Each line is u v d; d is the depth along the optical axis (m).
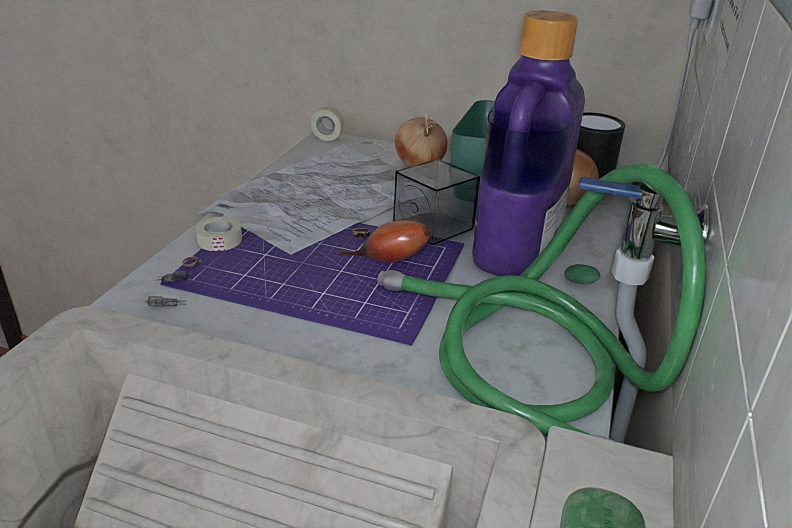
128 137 1.415
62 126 1.462
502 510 0.477
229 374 0.602
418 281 0.734
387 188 0.996
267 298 0.739
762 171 0.420
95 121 1.424
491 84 1.106
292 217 0.898
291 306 0.728
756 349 0.353
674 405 0.556
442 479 0.563
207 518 0.594
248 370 0.596
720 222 0.527
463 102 1.137
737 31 0.622
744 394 0.358
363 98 1.194
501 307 0.722
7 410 0.575
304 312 0.719
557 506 0.481
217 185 1.399
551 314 0.697
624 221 0.931
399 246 0.779
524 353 0.676
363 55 1.155
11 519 0.601
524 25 0.710
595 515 0.439
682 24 0.971
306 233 0.865
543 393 0.627
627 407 0.689
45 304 1.791
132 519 0.601
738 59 0.587
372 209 0.936
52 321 0.648
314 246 0.839
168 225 1.501
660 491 0.496
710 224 0.562
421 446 0.565
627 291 0.629
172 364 0.622
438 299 0.754
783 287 0.329
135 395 0.642
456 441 0.549
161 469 0.616
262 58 1.221
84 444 0.678
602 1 0.991
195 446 0.615
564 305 0.703
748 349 0.369
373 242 0.789
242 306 0.730
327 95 1.215
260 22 1.188
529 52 0.712
